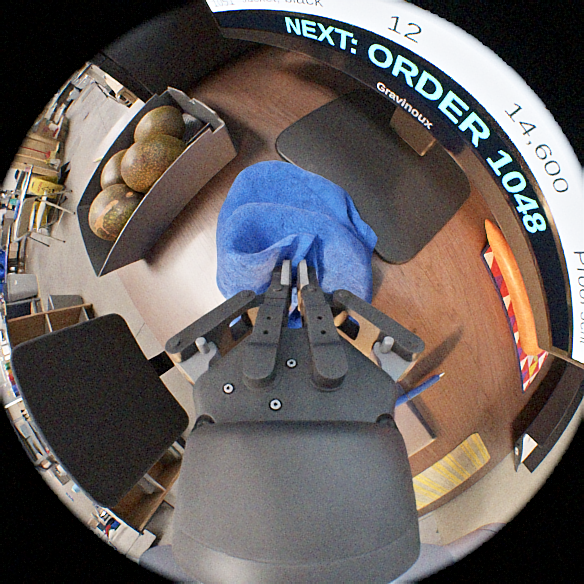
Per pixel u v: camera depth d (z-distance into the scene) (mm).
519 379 197
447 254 201
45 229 1280
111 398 307
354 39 52
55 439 105
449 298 206
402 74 62
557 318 61
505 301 191
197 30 79
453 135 78
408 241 194
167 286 242
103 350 358
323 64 180
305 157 196
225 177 219
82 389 246
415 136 156
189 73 166
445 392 218
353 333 116
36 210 872
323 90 190
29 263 1512
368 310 103
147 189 159
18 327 377
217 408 61
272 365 68
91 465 147
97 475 142
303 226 153
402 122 153
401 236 195
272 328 86
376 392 66
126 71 78
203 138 148
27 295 1177
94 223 146
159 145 134
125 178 138
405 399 212
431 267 205
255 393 67
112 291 1116
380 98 172
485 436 215
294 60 183
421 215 189
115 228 162
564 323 52
